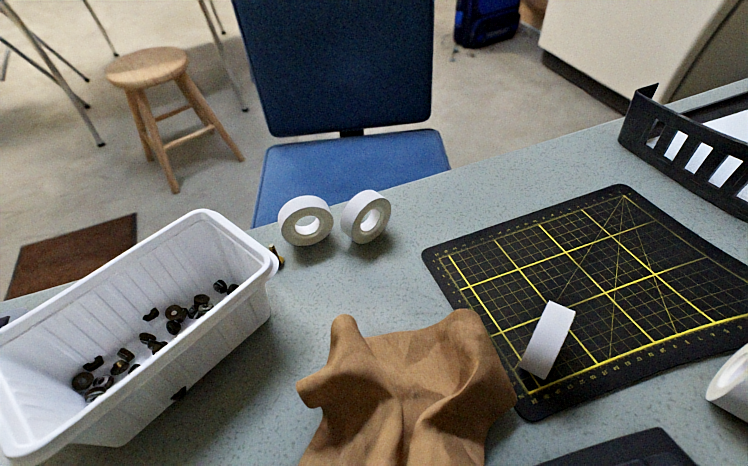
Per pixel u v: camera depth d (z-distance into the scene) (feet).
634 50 5.229
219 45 6.194
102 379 1.143
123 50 9.199
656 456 0.876
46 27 10.317
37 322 1.031
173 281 1.243
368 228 1.388
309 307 1.252
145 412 1.015
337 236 1.443
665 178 1.478
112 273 1.113
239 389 1.101
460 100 6.528
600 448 0.900
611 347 1.070
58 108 7.589
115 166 6.199
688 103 1.756
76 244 5.072
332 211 1.533
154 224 5.242
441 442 0.872
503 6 7.268
